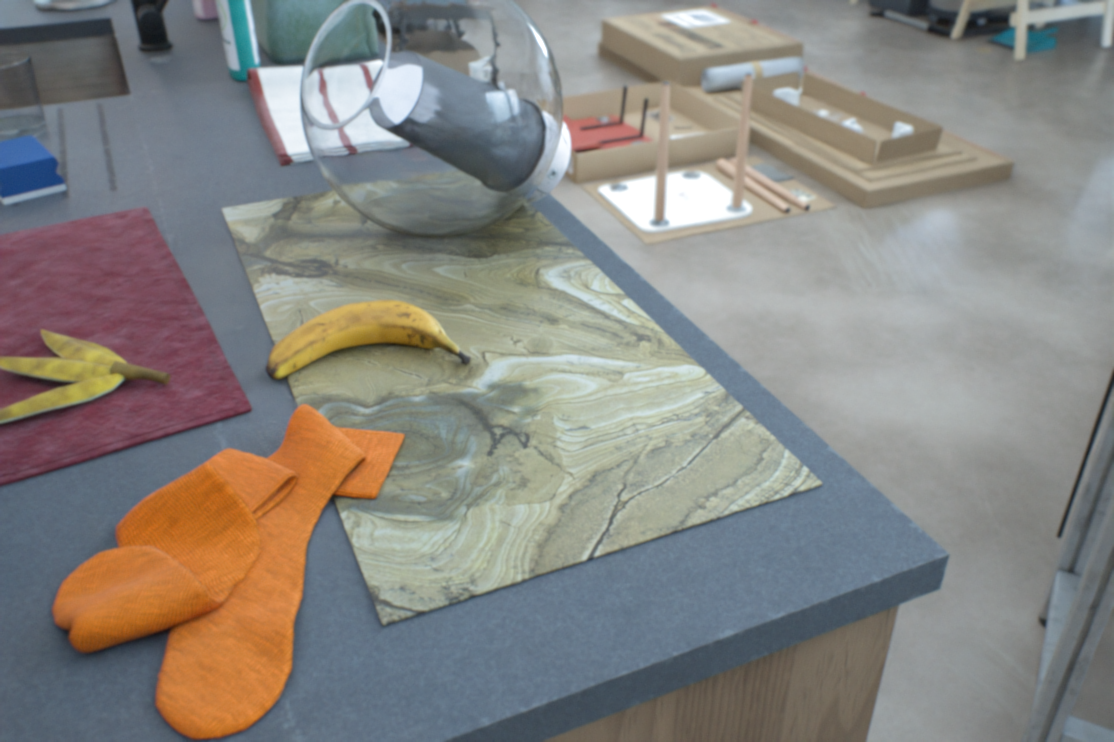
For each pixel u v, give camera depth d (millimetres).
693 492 672
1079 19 5385
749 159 3665
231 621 574
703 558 622
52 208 1083
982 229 3156
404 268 953
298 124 1284
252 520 632
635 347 829
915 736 1577
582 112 4028
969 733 1581
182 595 568
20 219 1059
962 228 3163
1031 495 2067
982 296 2787
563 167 1045
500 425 738
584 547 628
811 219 3227
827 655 642
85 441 723
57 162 1108
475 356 819
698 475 687
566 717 544
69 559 625
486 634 571
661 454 707
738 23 4601
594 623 578
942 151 3511
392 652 560
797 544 632
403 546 629
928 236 3115
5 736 515
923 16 5460
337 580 608
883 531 642
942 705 1626
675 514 653
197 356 820
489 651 560
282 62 1540
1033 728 1438
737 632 571
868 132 3668
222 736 512
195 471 641
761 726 652
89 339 844
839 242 3083
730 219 3213
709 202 3307
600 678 544
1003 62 4710
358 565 619
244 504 635
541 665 552
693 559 621
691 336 848
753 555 624
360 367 806
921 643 1736
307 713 526
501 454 708
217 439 729
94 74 1836
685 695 599
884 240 3093
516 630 573
